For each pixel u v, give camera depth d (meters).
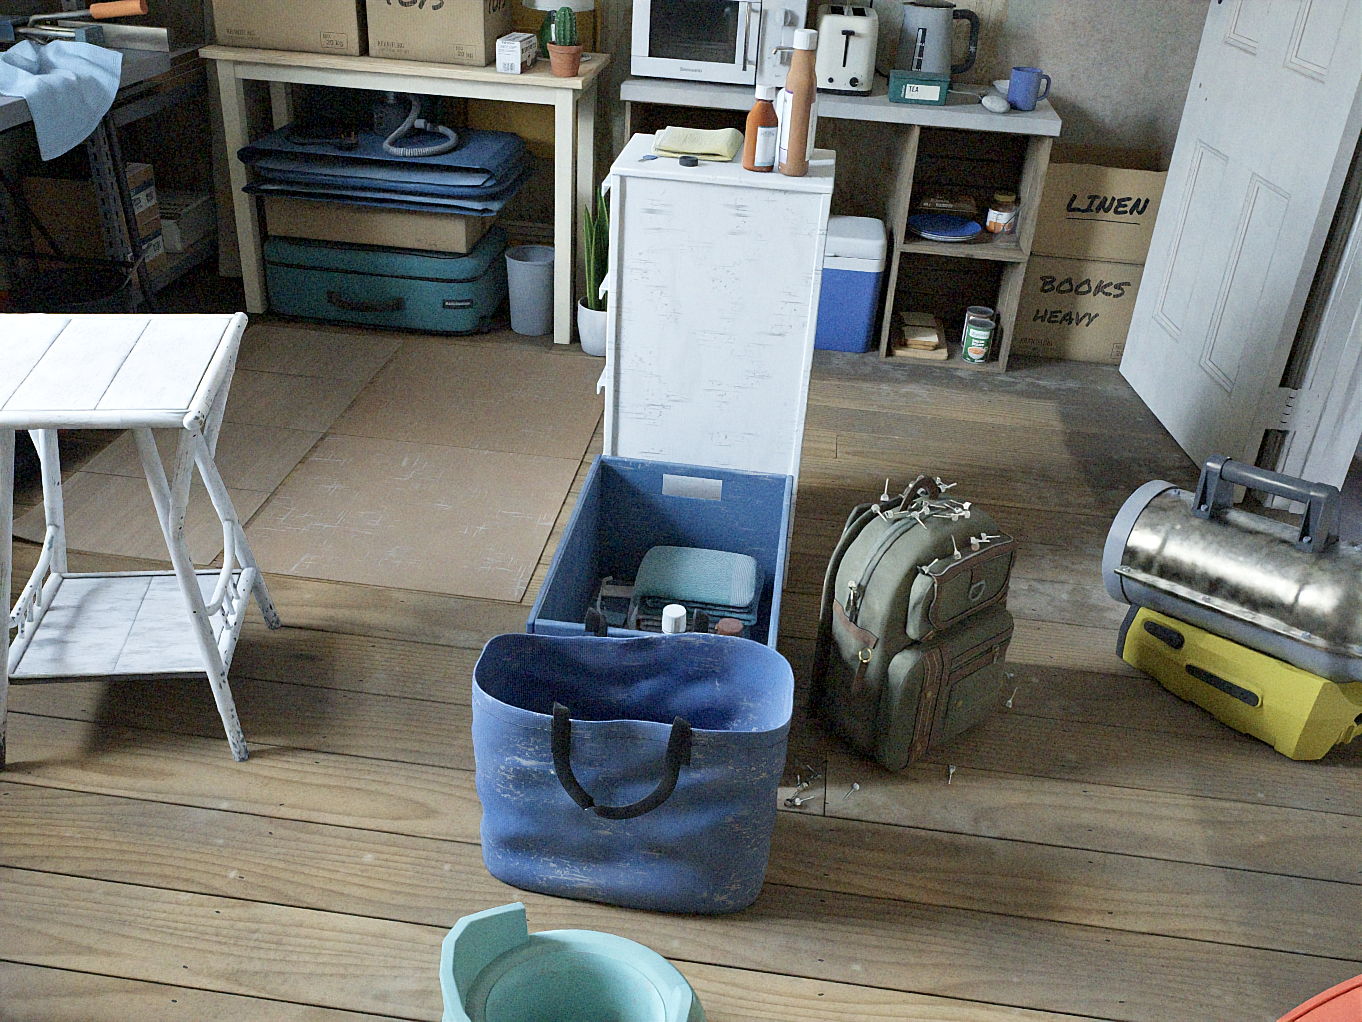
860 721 1.988
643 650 1.769
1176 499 2.204
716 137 2.246
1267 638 2.044
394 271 3.443
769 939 1.702
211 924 1.670
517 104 3.688
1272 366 2.728
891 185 3.741
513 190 3.486
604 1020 1.527
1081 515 2.819
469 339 3.527
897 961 1.681
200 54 3.232
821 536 2.669
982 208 3.643
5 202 3.303
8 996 1.554
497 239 3.652
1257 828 1.950
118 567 2.410
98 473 2.727
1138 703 2.215
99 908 1.683
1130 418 3.307
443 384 3.239
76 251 3.431
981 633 1.988
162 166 3.994
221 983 1.589
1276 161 2.734
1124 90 3.532
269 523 2.579
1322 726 2.035
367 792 1.907
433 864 1.786
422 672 2.176
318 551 2.495
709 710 1.811
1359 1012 0.902
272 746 1.987
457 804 1.895
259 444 2.886
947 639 1.947
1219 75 3.024
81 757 1.939
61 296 3.157
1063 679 2.265
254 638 2.234
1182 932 1.755
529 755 1.621
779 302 2.196
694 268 2.184
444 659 2.212
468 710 2.092
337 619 2.300
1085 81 3.533
